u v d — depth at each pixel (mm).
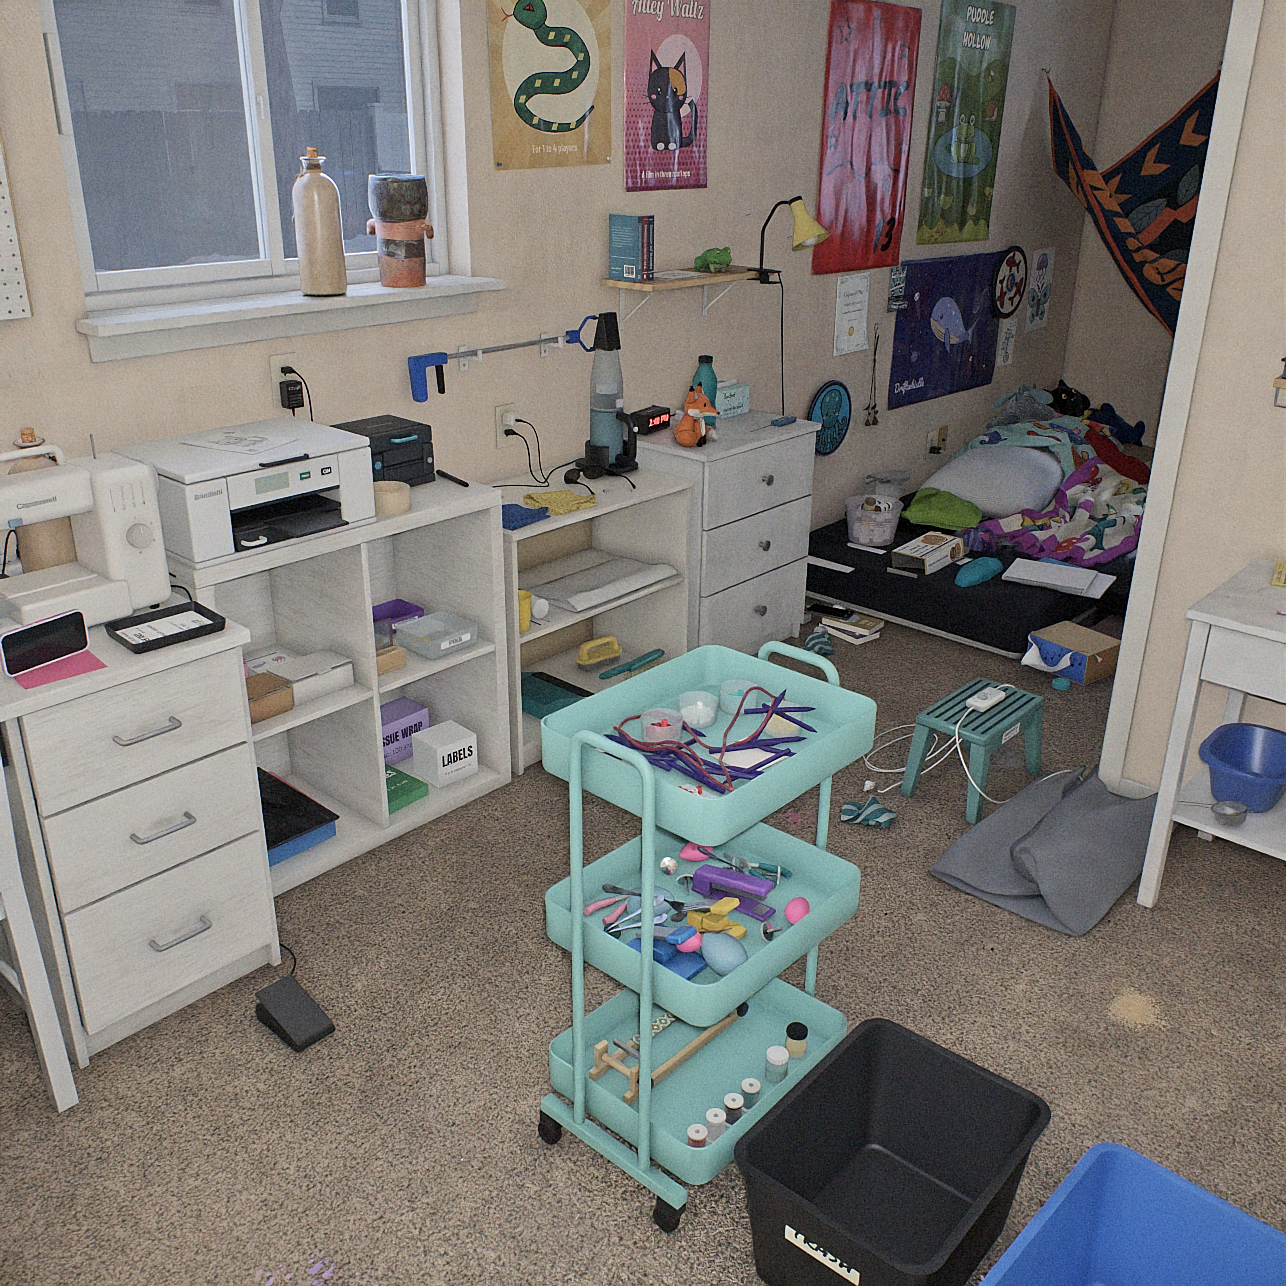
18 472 2223
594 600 3284
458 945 2558
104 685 2015
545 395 3468
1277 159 2508
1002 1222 1878
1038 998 2425
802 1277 1751
